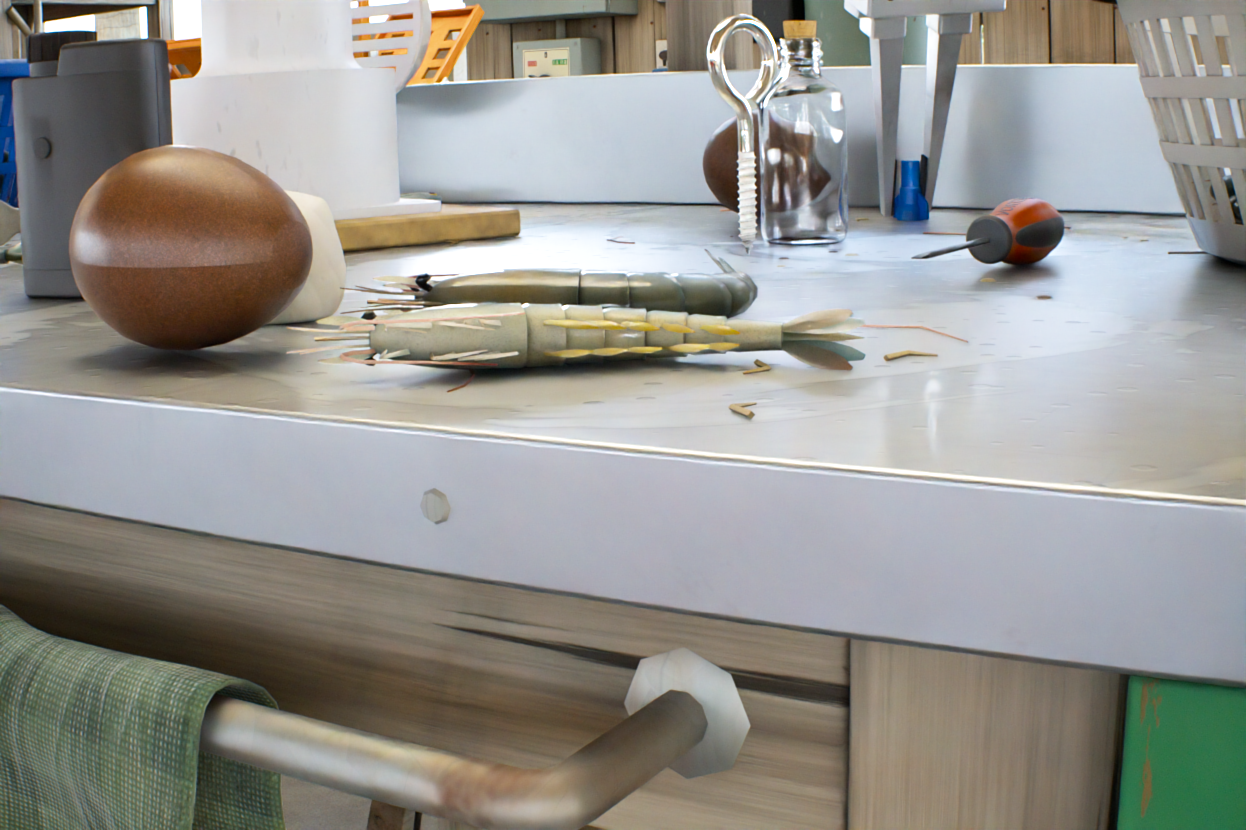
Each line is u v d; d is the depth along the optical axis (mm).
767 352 409
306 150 757
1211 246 596
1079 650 264
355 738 321
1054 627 266
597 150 1029
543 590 320
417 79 1974
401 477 333
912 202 828
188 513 369
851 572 284
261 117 749
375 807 1670
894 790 321
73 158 579
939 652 310
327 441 342
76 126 576
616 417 331
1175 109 577
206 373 404
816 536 286
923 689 313
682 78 989
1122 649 260
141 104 577
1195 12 538
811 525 286
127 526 433
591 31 4269
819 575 287
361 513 341
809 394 350
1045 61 3659
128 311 422
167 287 414
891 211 836
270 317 432
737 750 343
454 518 328
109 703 348
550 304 395
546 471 314
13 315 550
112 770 348
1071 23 3608
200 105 754
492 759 379
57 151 582
